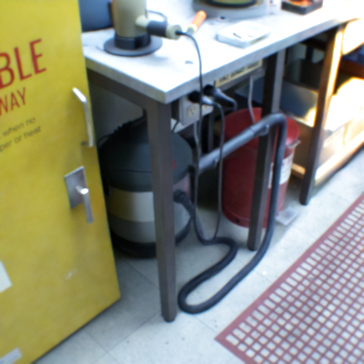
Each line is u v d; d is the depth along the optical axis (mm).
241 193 1801
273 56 1289
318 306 1590
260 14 1301
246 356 1440
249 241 1781
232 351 1457
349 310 1571
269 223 1726
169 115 1053
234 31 1186
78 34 986
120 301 1618
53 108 1031
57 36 949
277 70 1312
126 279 1697
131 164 1508
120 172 1517
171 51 1095
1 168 996
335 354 1432
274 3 1393
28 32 893
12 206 1067
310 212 1975
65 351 1453
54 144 1081
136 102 1072
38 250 1196
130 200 1562
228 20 1273
